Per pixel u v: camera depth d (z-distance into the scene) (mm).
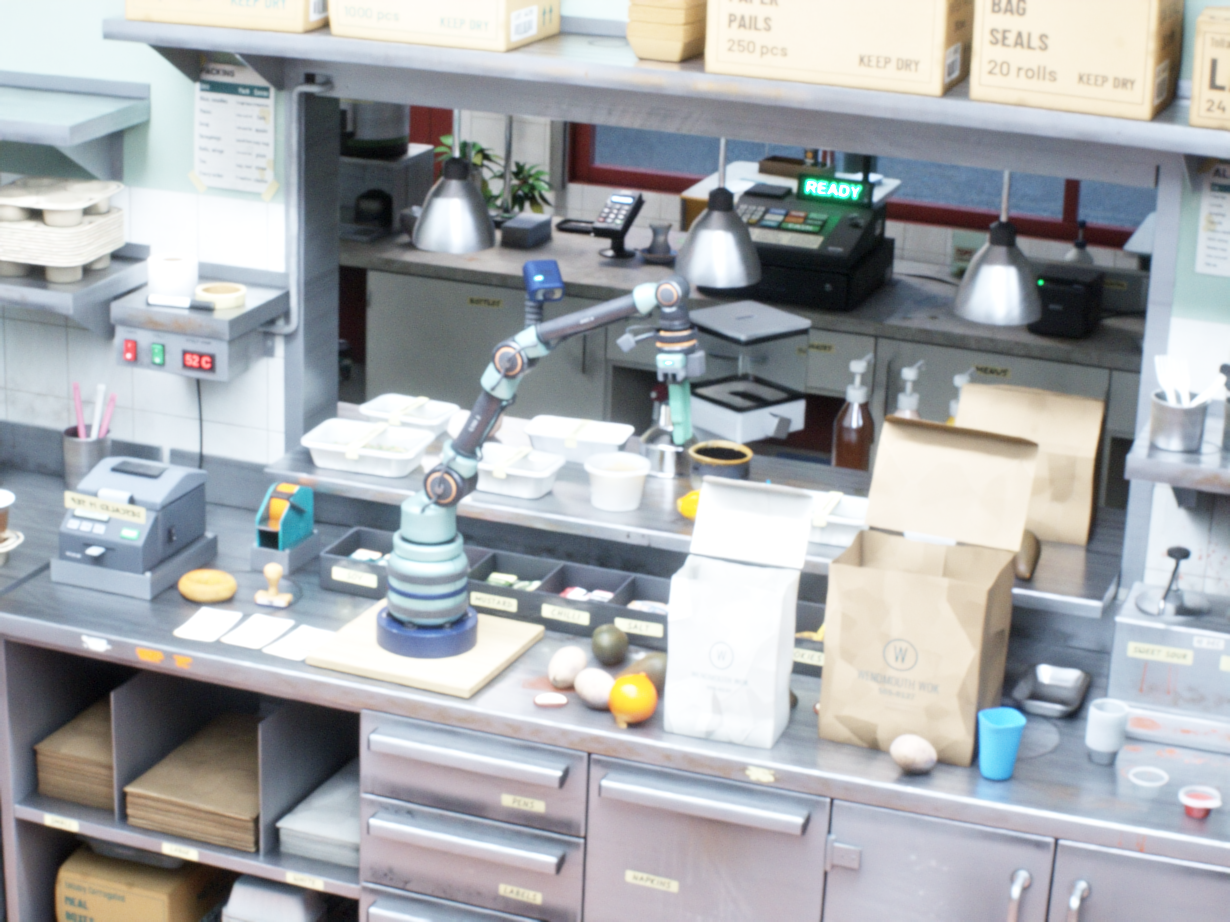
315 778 4816
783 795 4139
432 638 4440
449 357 6950
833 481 4977
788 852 4162
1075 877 3974
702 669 4178
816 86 4240
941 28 4146
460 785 4371
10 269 4997
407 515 4436
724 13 4278
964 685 4080
